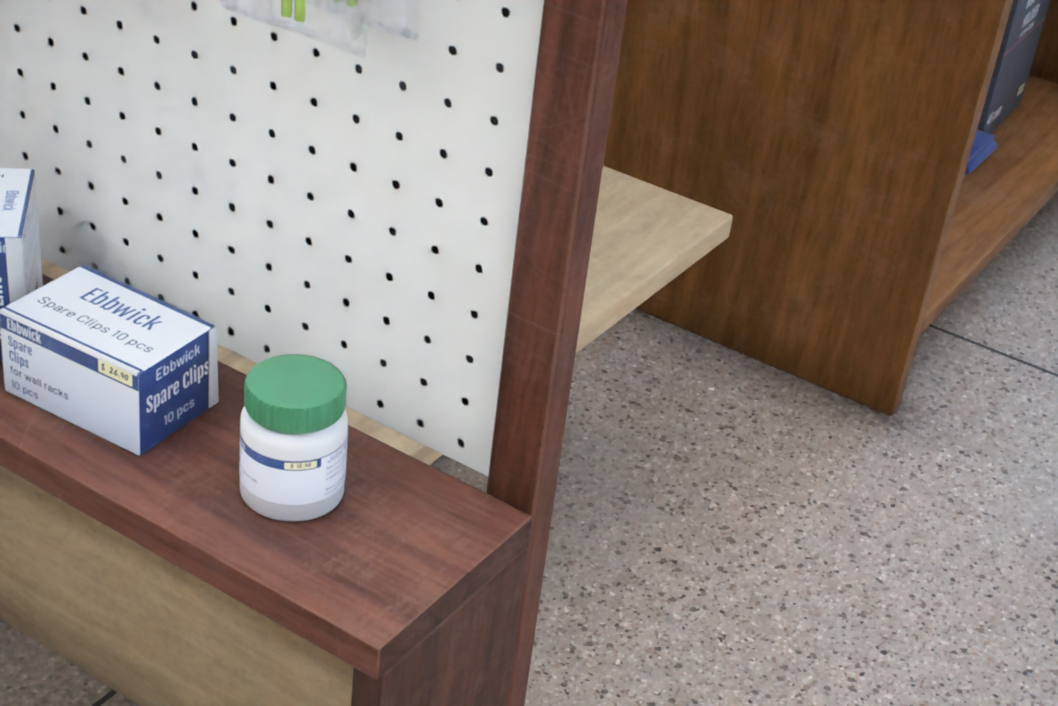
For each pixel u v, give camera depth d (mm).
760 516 1358
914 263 1424
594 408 1463
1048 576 1332
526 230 739
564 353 767
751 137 1461
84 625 1105
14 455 818
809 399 1512
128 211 901
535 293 752
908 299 1442
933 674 1220
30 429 826
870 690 1199
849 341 1493
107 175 898
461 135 750
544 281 746
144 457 817
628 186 1298
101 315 828
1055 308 1704
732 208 1503
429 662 773
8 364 838
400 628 734
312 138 802
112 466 808
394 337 828
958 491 1417
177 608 1035
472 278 783
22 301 831
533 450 794
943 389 1551
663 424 1453
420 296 806
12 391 846
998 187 1702
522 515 810
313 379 772
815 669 1211
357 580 758
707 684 1186
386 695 746
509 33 712
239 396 868
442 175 766
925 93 1354
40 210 944
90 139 894
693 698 1173
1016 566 1339
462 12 721
